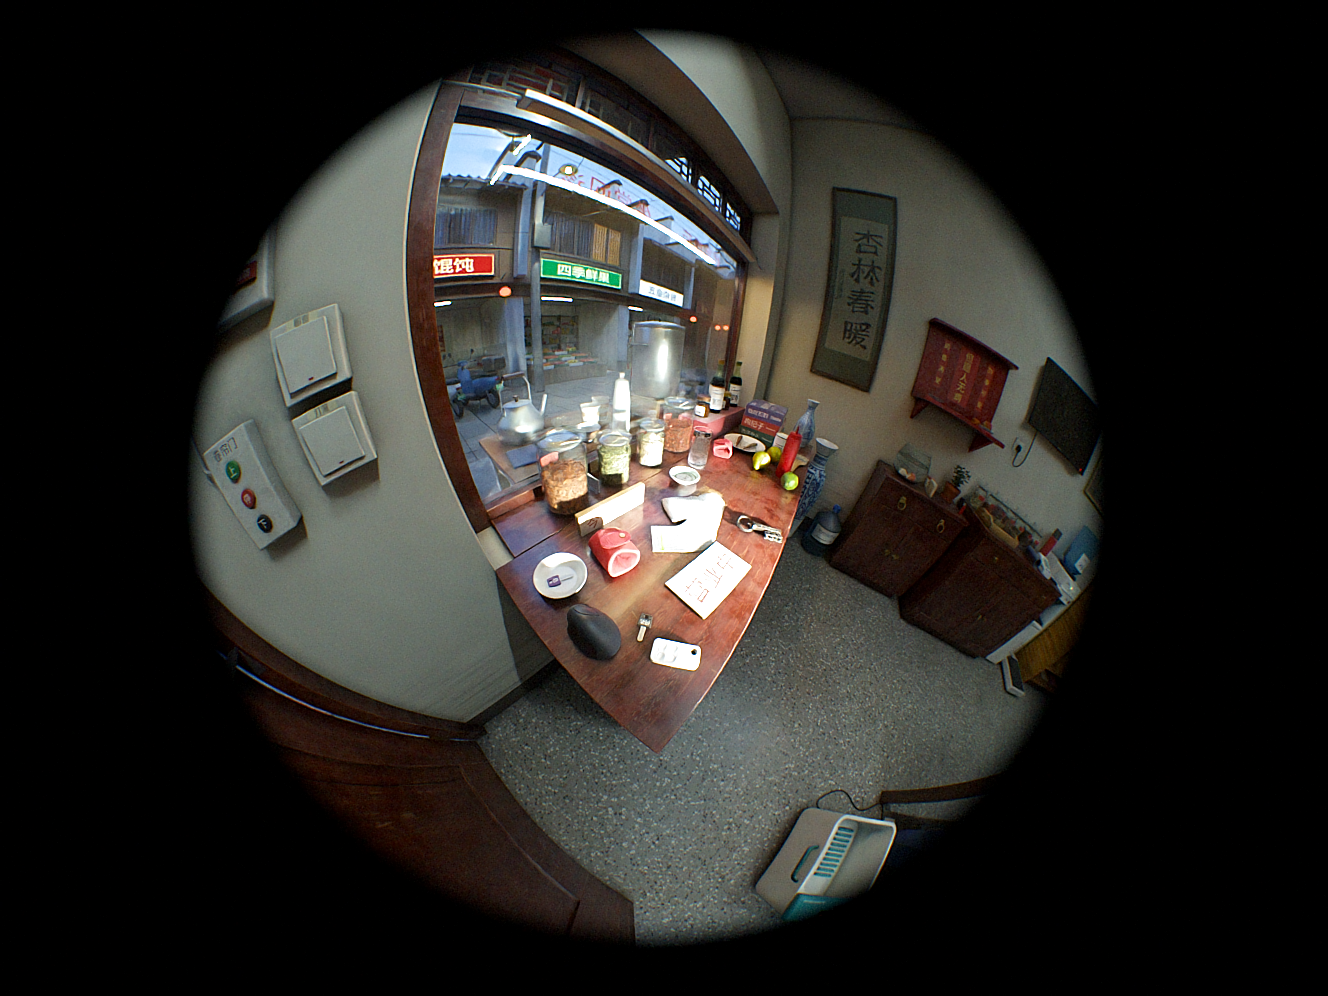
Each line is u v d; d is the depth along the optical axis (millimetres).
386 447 190
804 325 1080
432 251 172
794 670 812
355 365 120
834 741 471
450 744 329
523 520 536
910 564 893
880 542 1028
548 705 676
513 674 584
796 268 911
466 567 354
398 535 233
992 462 464
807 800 283
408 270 162
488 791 262
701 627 353
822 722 565
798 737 538
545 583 396
